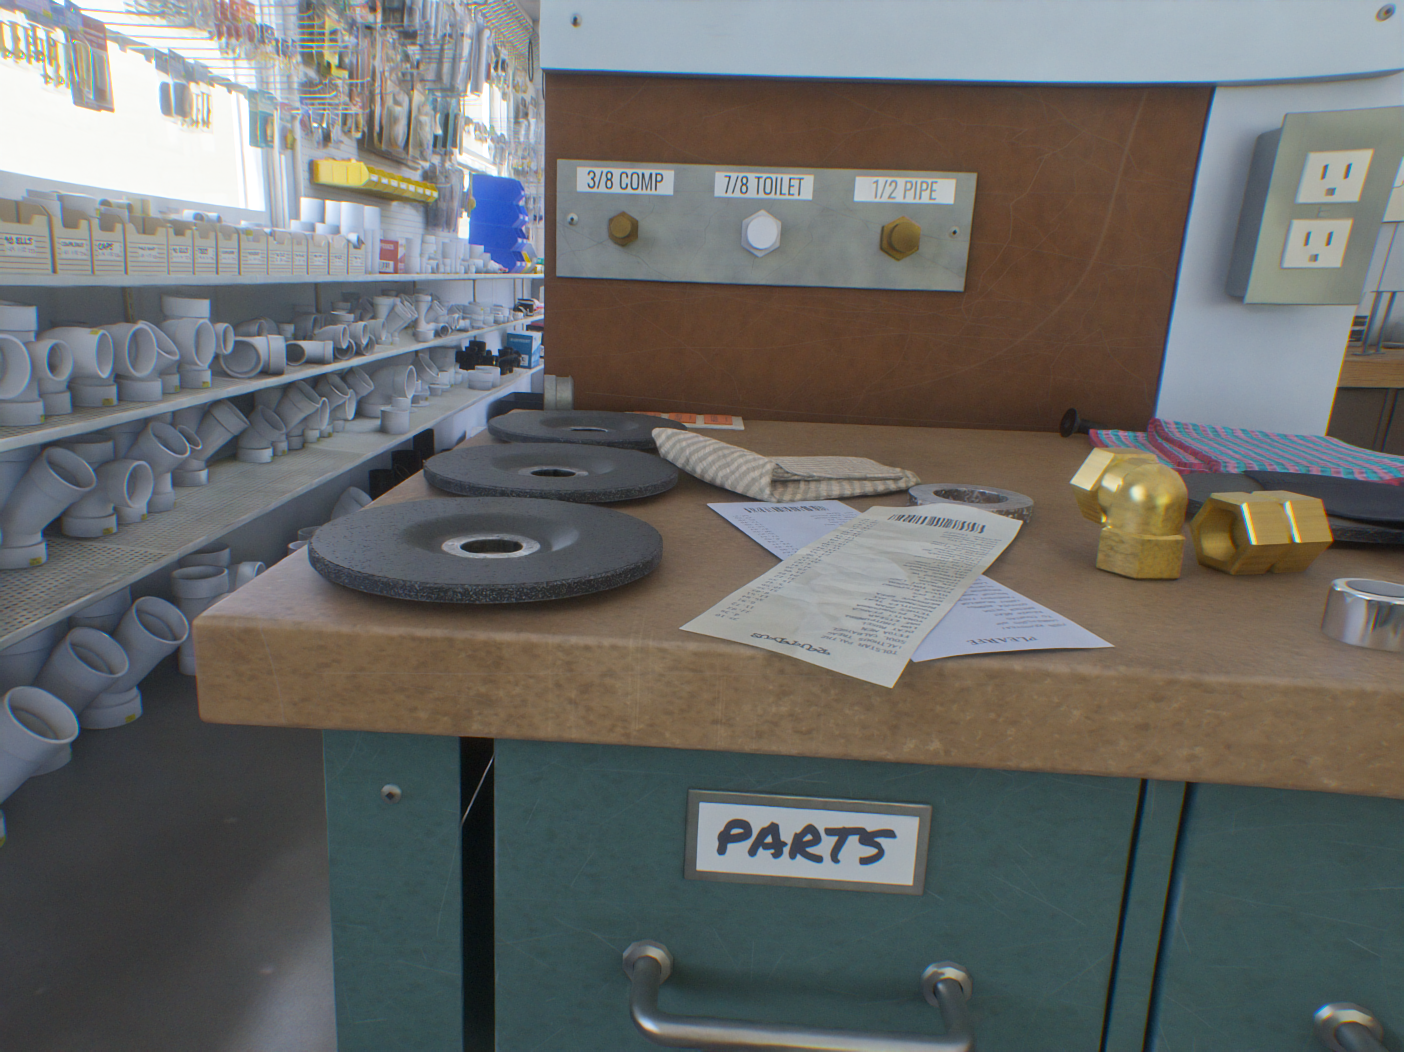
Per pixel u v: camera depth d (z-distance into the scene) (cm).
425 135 419.2
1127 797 32.2
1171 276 73.9
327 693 30.5
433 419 409.2
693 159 73.4
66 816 189.5
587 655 29.8
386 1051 36.1
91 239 187.1
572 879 34.0
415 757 33.1
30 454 193.0
